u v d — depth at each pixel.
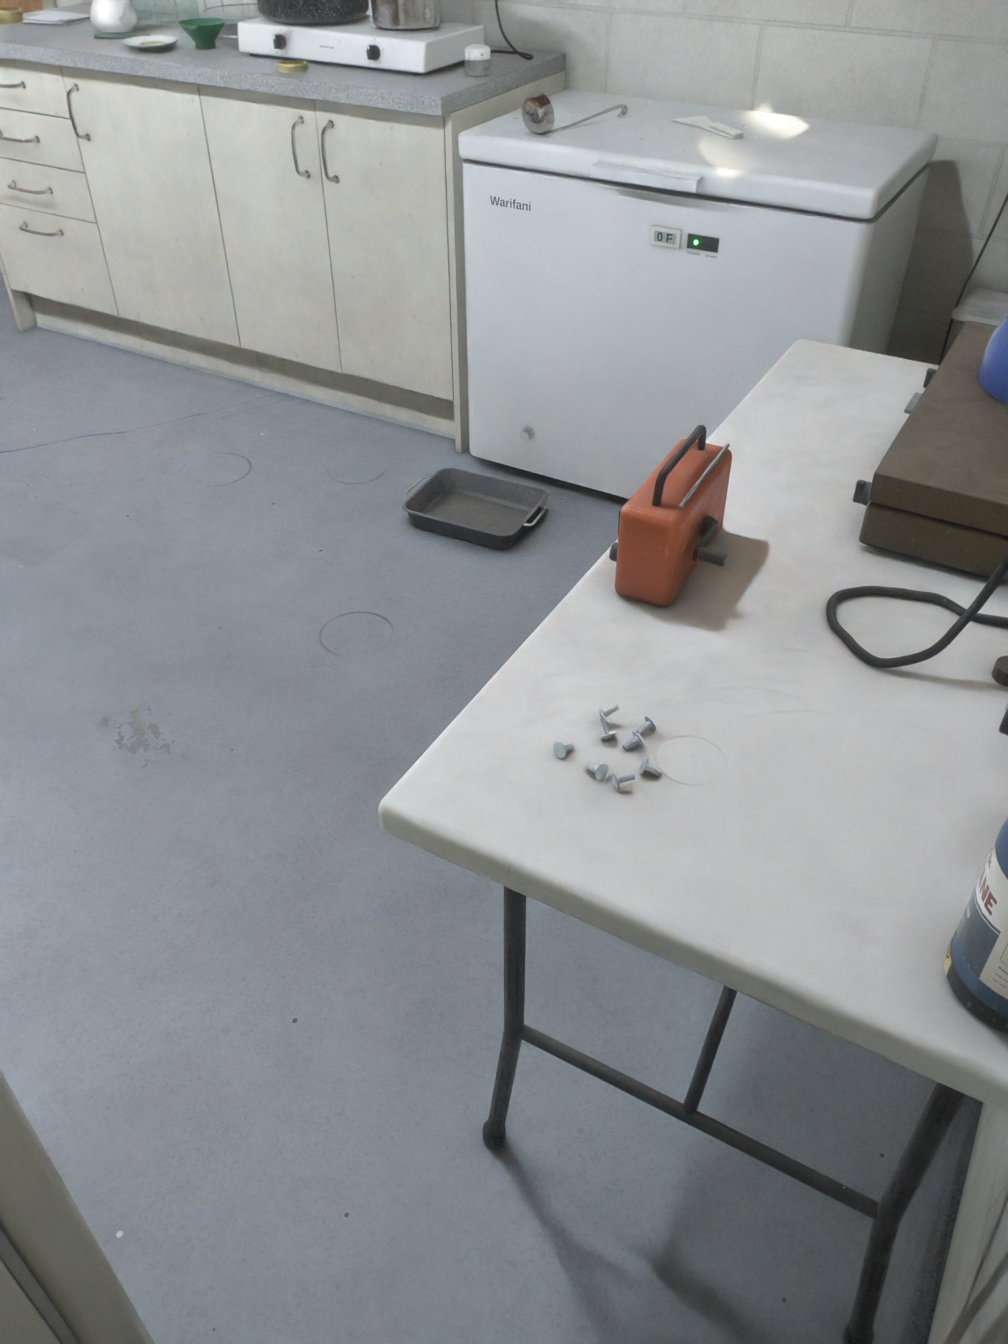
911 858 0.891
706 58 2.652
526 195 2.396
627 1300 1.304
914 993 0.790
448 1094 1.512
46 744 2.073
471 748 0.994
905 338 2.787
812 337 2.251
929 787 0.955
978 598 1.029
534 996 1.636
